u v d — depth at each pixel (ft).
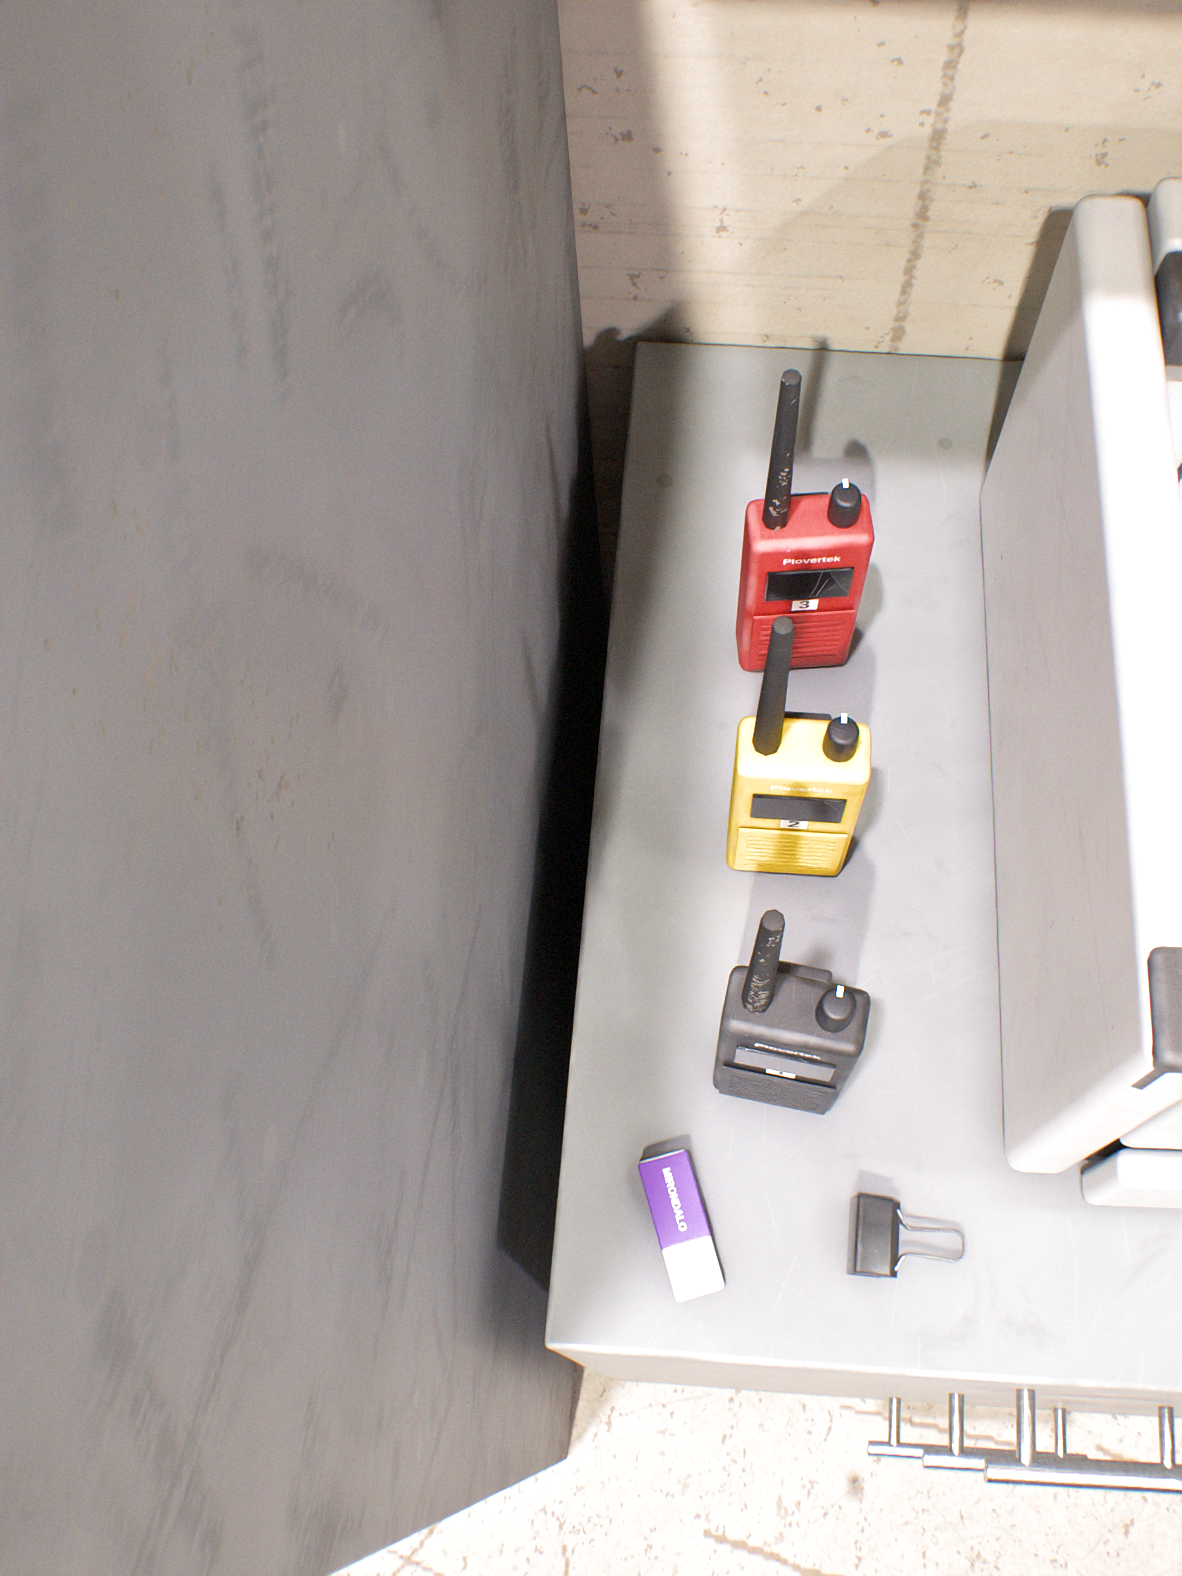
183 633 0.779
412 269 1.274
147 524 0.719
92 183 0.627
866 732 2.025
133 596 0.708
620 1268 2.135
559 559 2.611
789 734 2.024
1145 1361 2.065
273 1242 1.019
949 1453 2.865
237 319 0.830
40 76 0.572
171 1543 0.831
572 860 3.246
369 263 1.122
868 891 2.348
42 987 0.631
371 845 1.260
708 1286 2.085
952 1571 4.102
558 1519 4.184
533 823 2.458
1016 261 2.547
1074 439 1.918
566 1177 2.188
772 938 1.599
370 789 1.244
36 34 0.565
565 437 2.584
